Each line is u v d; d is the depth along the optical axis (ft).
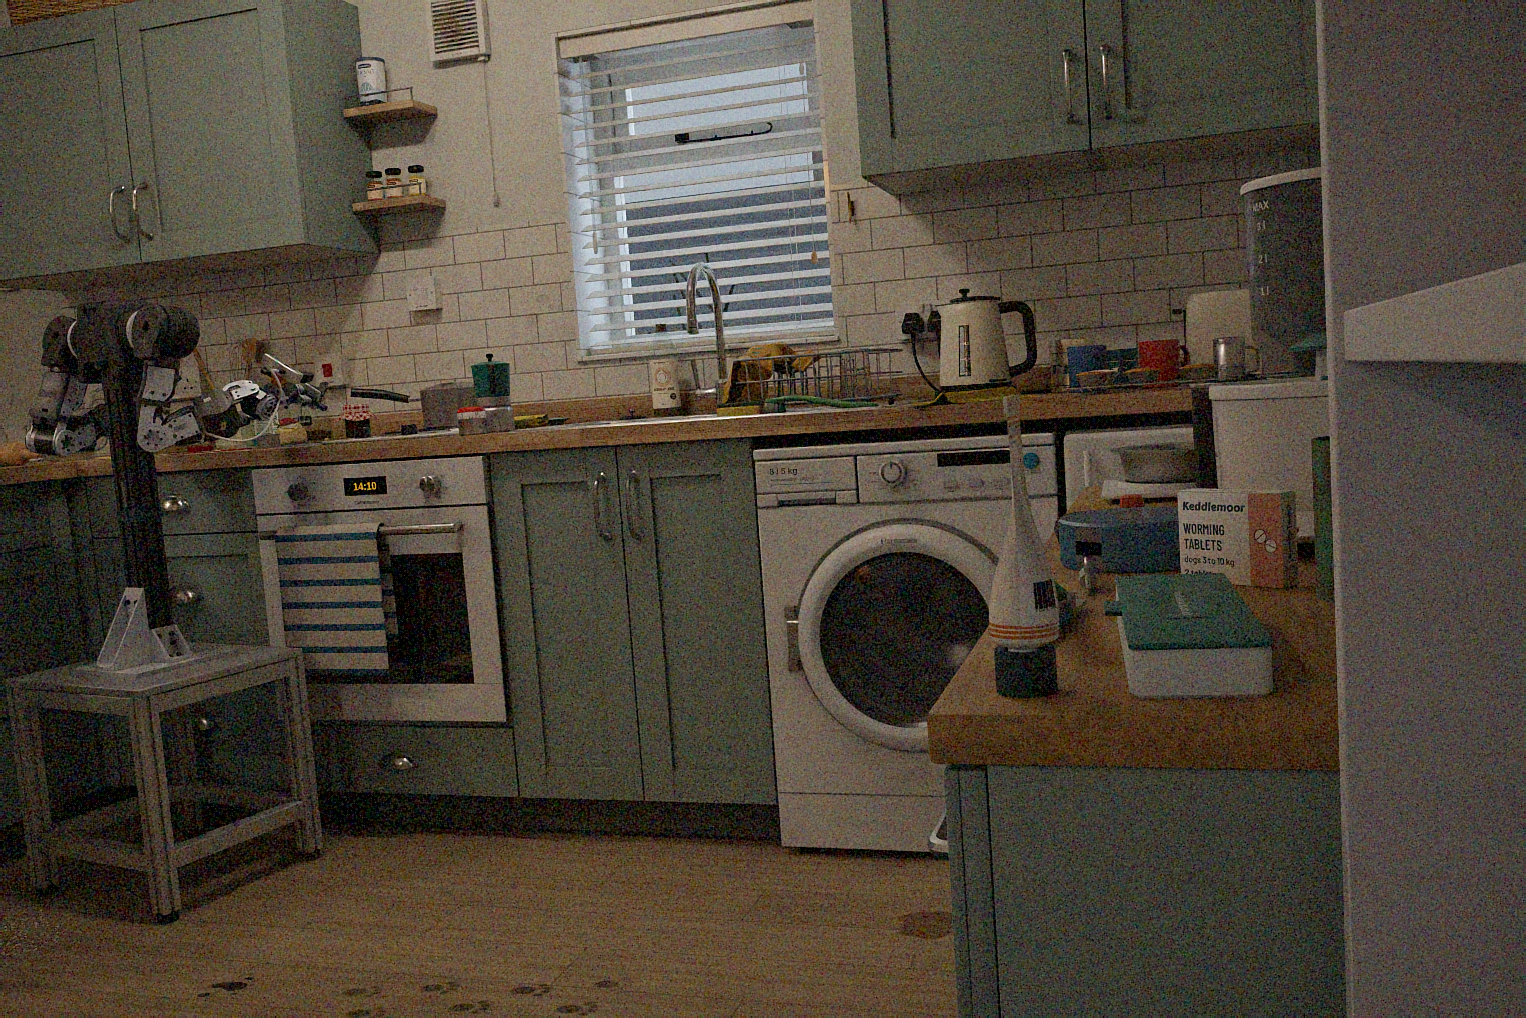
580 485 9.238
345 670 9.581
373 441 9.773
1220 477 3.838
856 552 8.446
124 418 9.015
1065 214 9.931
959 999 1.970
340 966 7.696
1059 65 8.796
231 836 8.972
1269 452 3.614
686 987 7.107
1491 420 1.513
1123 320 9.891
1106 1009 1.899
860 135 9.240
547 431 9.163
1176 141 8.699
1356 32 1.511
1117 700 1.904
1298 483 3.569
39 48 11.235
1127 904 1.873
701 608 9.069
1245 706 1.822
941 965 7.152
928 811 8.655
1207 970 1.850
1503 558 1.525
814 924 7.818
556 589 9.383
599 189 11.735
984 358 9.345
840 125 10.361
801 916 7.950
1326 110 1.529
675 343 11.125
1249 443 3.666
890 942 7.492
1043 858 1.902
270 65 10.581
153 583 9.188
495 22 11.130
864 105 9.209
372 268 11.738
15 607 10.003
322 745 10.094
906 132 9.169
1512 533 1.520
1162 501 4.526
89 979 7.756
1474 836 1.567
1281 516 2.684
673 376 10.736
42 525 10.241
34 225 11.485
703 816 9.439
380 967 7.643
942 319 9.547
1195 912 1.846
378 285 11.739
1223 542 2.795
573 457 9.203
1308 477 3.552
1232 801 1.815
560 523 9.317
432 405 10.674
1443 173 1.500
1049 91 8.858
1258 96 8.456
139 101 10.990
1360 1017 1.629
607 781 9.402
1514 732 1.542
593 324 11.499
